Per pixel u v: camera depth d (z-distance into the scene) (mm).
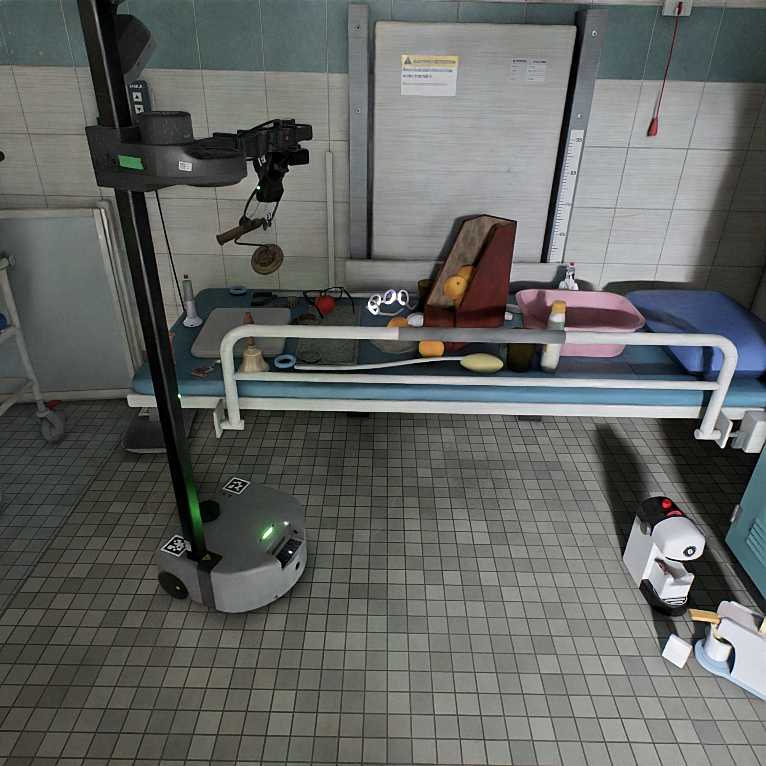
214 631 1471
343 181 2041
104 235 2090
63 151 1998
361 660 1410
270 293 1967
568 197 1936
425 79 1781
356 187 1925
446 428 2288
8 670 1368
